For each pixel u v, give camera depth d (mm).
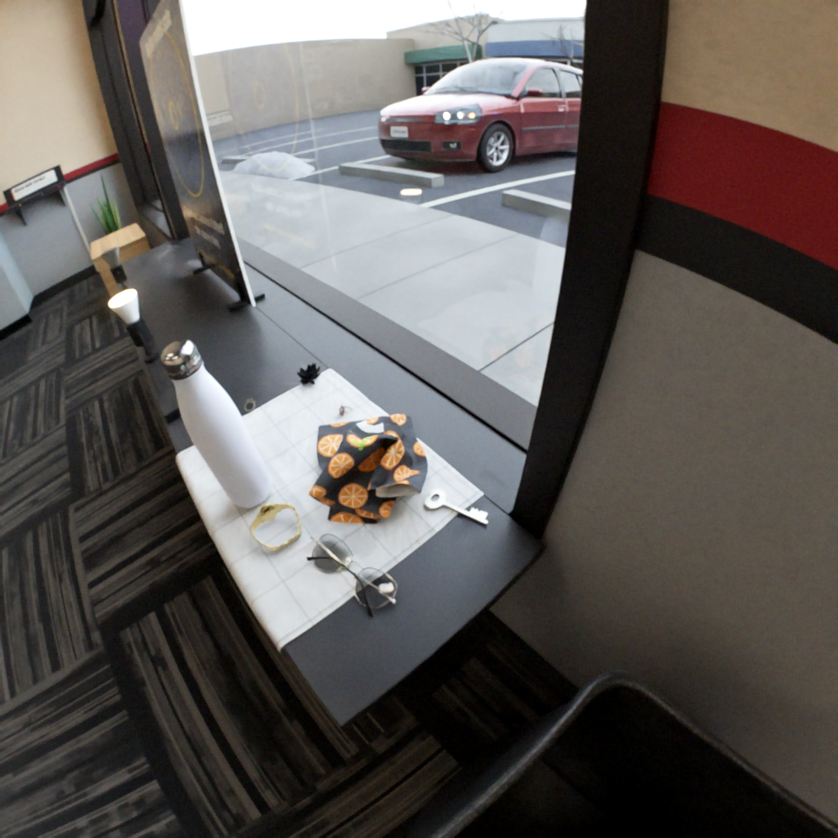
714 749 210
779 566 235
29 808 426
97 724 649
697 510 289
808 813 131
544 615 615
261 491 531
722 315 209
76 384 1722
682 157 179
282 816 554
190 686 761
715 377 231
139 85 1080
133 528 1100
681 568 329
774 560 238
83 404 1592
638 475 329
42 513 1132
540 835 501
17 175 2083
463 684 772
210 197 816
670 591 354
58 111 2045
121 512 1146
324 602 442
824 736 215
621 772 371
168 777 587
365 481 548
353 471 536
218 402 429
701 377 241
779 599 242
